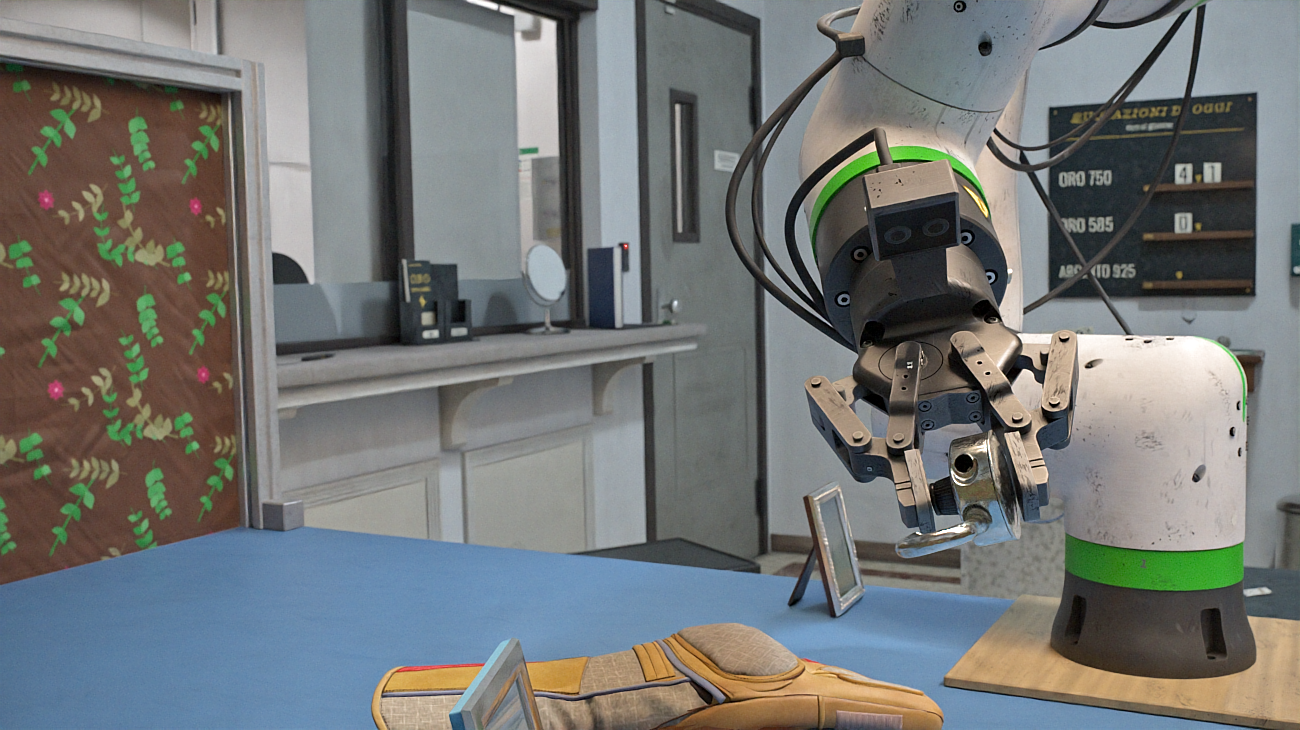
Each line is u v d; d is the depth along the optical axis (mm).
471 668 828
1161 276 4483
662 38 4360
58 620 1207
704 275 4683
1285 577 2818
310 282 3105
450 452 3323
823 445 5145
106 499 1471
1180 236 4395
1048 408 576
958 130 733
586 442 3923
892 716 783
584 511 3932
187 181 1568
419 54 3446
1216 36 4359
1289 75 4262
